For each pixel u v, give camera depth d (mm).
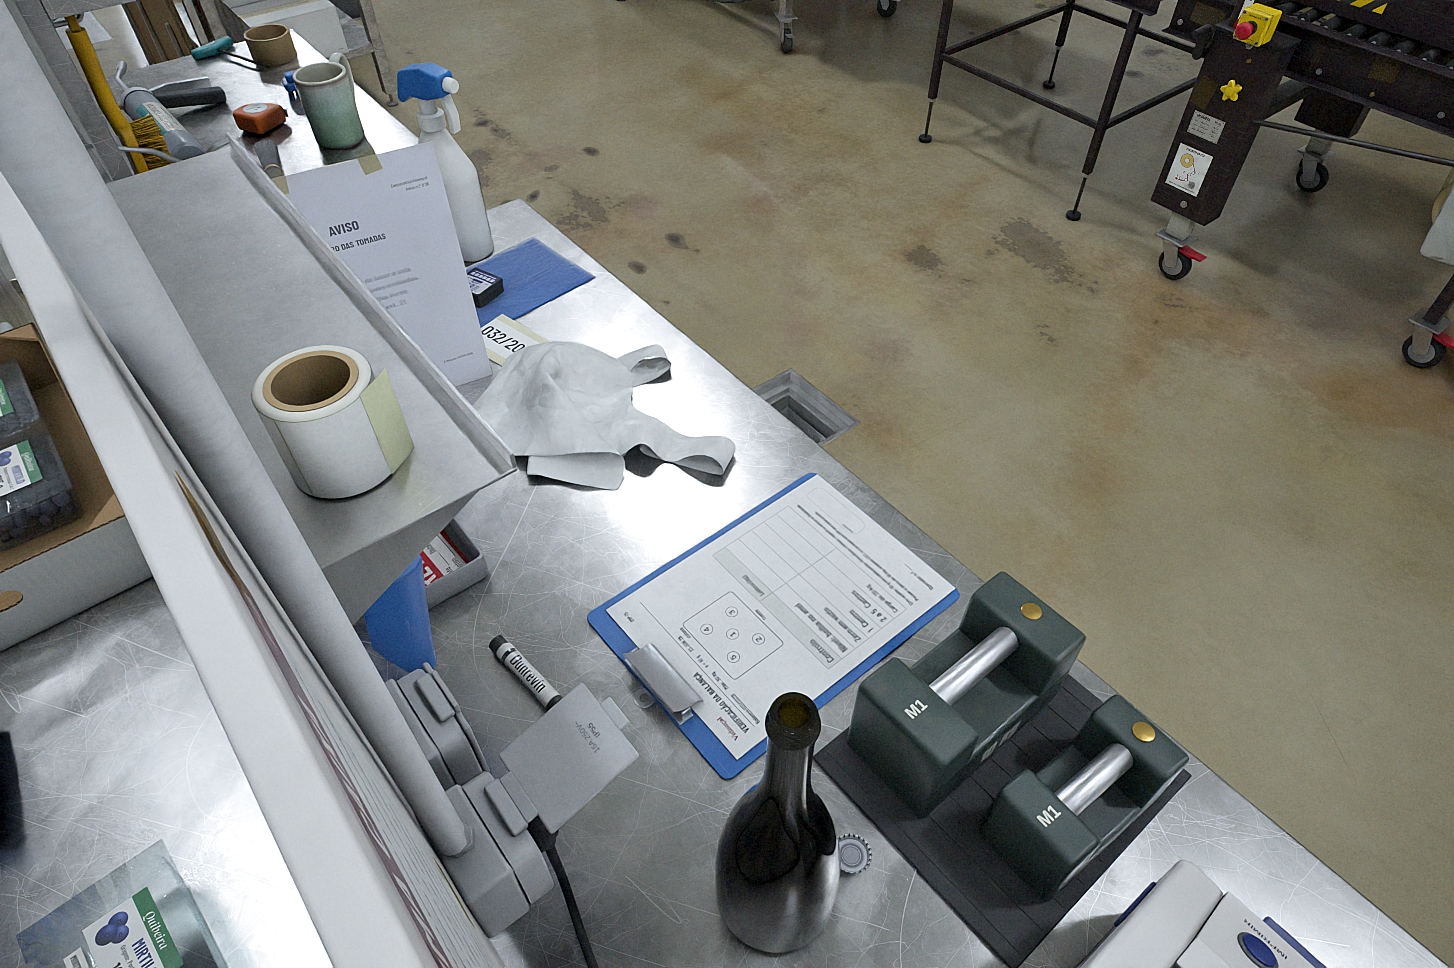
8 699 863
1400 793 1692
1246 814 791
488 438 529
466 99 3574
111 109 1253
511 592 947
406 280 1030
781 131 3403
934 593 941
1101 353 2542
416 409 551
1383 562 2053
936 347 2558
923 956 714
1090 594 1992
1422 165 3243
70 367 249
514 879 565
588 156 3275
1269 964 569
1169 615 1956
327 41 3231
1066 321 2638
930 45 3923
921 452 2282
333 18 3200
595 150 3305
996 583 817
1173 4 4234
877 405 2398
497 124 3436
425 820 514
